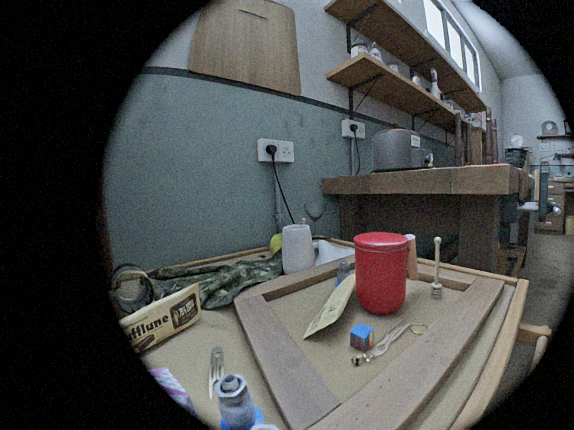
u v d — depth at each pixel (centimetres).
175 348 24.8
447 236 194.6
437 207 64.8
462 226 57.4
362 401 16.7
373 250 30.7
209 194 61.7
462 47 225.7
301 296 40.1
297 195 82.8
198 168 59.1
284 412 15.7
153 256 52.3
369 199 84.3
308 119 83.8
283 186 78.4
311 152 85.9
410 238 37.7
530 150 358.4
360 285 33.2
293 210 82.0
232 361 23.7
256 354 22.6
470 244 56.2
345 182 78.8
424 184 56.7
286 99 76.6
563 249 231.7
